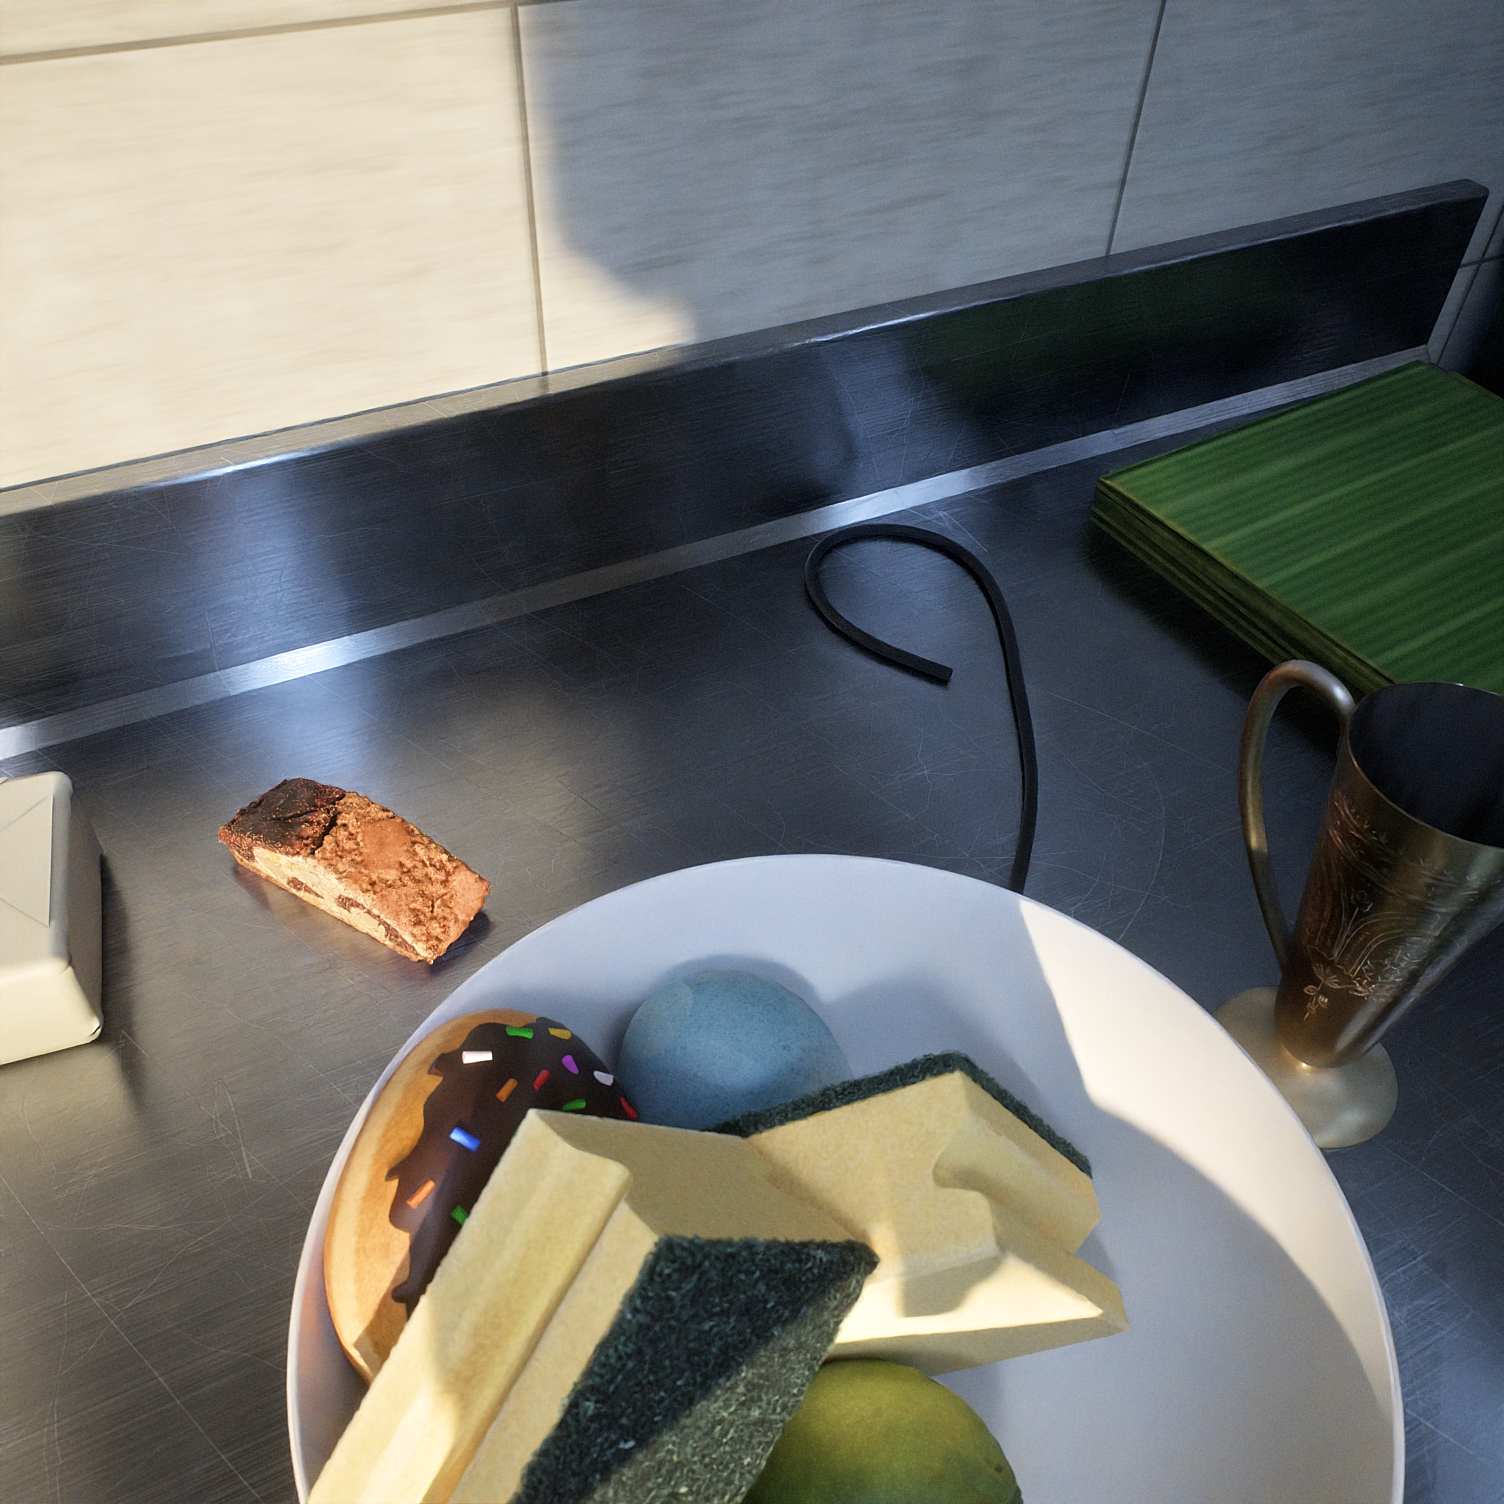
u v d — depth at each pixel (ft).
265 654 1.867
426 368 1.785
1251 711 1.308
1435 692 1.223
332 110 1.529
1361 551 2.012
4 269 1.480
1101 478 2.141
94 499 1.618
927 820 1.721
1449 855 1.094
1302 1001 1.343
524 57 1.588
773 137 1.801
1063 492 2.274
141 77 1.423
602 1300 0.741
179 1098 1.406
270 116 1.504
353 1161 0.975
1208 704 1.897
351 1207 0.948
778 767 1.782
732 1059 1.110
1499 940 1.607
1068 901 1.631
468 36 1.545
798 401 2.012
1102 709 1.883
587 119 1.670
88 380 1.596
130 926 1.564
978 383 2.157
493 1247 0.796
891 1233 0.916
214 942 1.551
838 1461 0.944
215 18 1.419
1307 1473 0.965
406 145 1.591
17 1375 1.203
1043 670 1.940
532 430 1.833
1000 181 2.017
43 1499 1.132
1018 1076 1.279
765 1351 0.833
